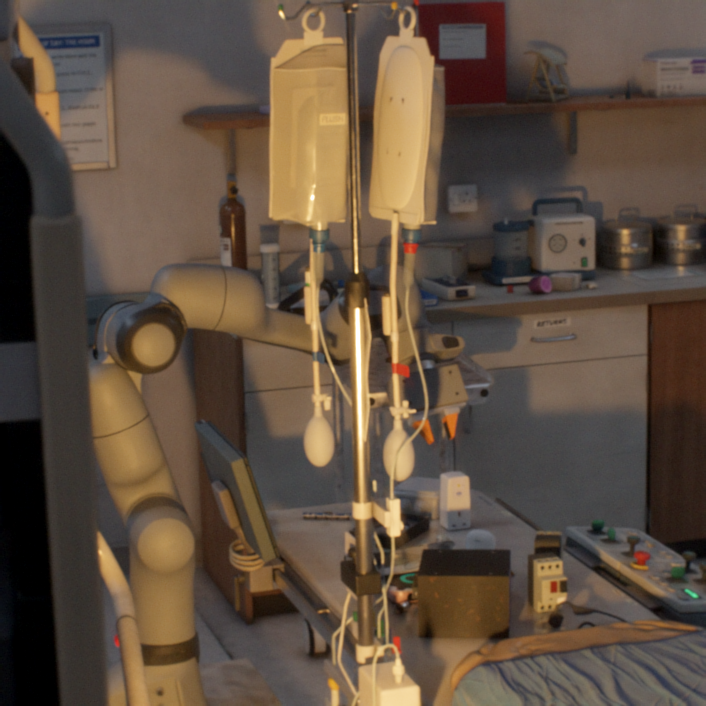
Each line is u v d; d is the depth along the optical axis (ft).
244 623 18.027
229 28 18.797
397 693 8.736
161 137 18.795
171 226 18.995
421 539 11.898
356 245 9.006
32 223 4.584
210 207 19.080
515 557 11.486
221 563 18.812
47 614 4.984
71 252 4.595
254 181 19.168
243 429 17.593
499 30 18.970
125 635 9.005
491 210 20.006
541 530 12.228
